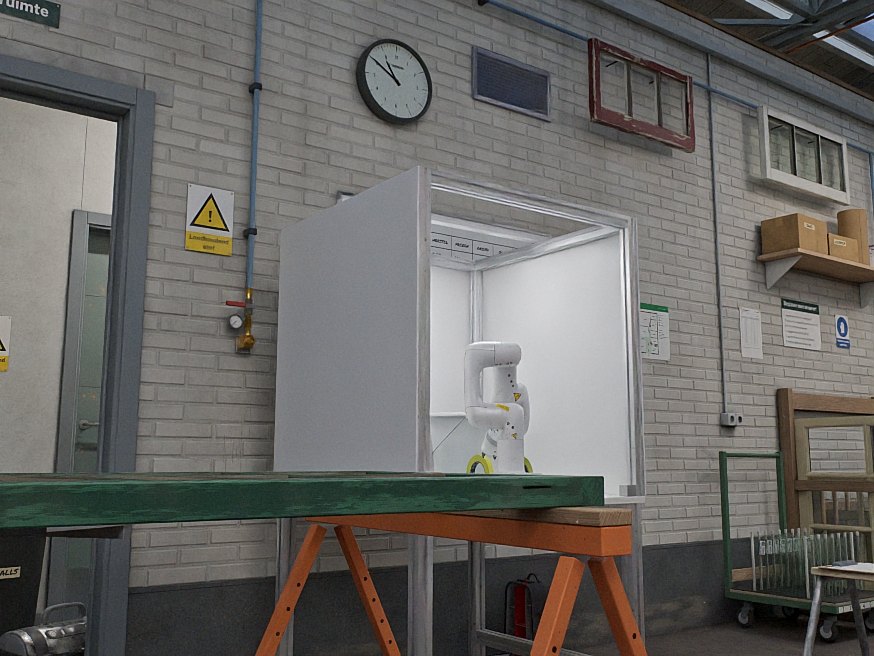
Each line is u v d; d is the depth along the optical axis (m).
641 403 2.840
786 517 5.118
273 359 3.335
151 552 2.976
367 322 2.565
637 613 2.726
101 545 2.910
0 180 4.469
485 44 4.188
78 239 4.646
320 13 3.652
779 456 5.026
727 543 4.648
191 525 3.068
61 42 3.008
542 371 3.243
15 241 4.476
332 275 2.768
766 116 5.335
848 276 5.751
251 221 3.294
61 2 3.027
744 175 5.334
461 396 3.499
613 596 1.239
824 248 5.295
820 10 5.513
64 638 3.176
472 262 3.566
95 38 3.078
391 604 3.505
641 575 2.757
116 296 3.039
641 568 2.761
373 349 2.524
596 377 3.018
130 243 3.046
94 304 4.776
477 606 3.348
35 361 4.462
